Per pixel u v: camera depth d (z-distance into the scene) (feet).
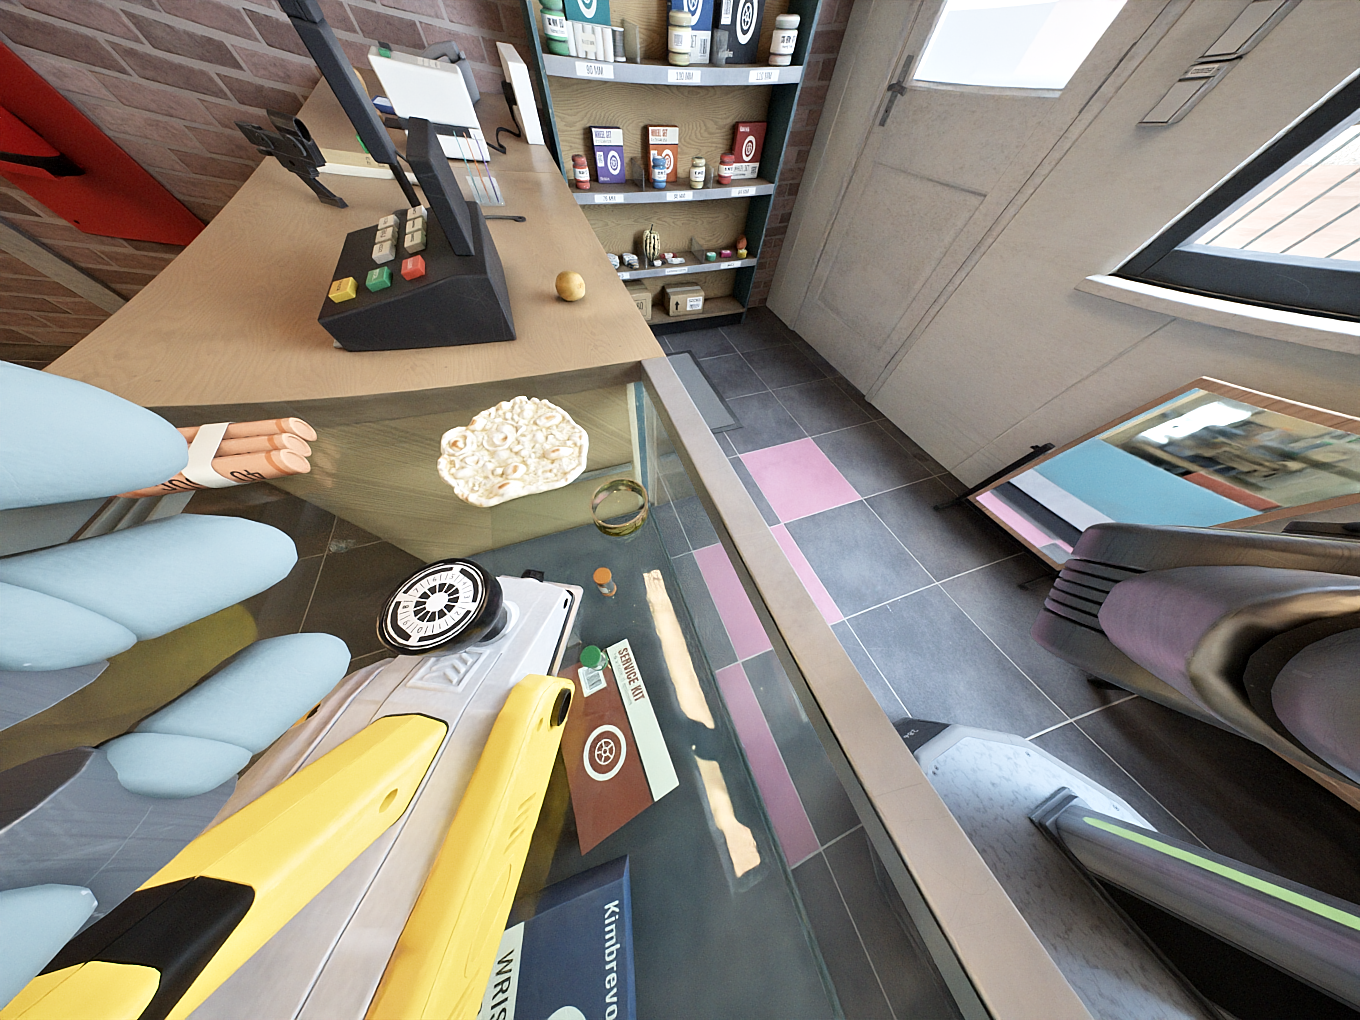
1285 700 0.395
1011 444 4.737
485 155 3.203
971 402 5.025
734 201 6.753
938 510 5.052
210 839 0.361
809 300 7.434
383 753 0.450
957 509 5.078
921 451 5.805
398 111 2.942
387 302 1.373
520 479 1.098
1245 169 3.345
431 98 2.937
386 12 4.456
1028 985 0.595
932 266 5.142
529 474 1.114
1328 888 3.144
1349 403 3.148
